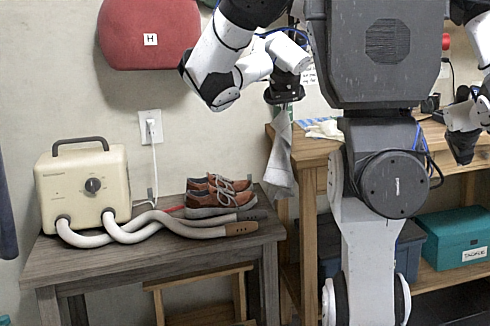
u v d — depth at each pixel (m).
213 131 1.702
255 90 1.723
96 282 1.310
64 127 1.521
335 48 0.811
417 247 1.715
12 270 1.567
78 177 1.386
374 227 1.022
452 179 2.161
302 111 1.810
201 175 1.725
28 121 1.480
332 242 1.644
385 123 0.877
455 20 1.032
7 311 1.592
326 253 1.581
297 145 1.523
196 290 1.827
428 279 1.786
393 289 1.059
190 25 1.454
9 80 1.435
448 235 1.808
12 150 1.483
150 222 1.501
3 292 1.573
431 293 2.153
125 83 1.556
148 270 1.356
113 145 1.515
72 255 1.317
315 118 1.815
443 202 2.174
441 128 1.712
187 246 1.365
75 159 1.392
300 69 1.259
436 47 0.836
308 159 1.402
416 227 1.754
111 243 1.379
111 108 1.559
